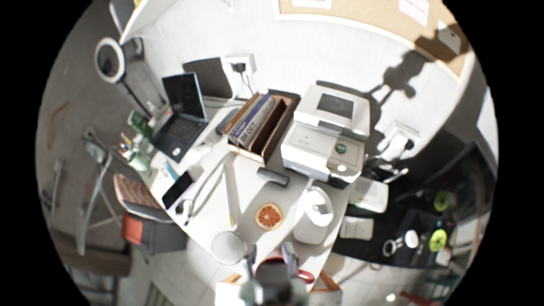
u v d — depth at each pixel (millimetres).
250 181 399
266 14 268
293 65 388
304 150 285
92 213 515
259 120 445
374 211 446
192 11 296
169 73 715
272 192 372
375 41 199
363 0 123
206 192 400
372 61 247
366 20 163
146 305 494
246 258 134
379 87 291
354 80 324
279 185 371
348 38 235
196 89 450
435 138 246
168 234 775
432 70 133
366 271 639
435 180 195
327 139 290
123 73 486
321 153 275
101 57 341
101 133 597
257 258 285
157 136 578
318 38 277
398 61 196
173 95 547
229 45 409
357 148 266
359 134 264
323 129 306
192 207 379
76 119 319
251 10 267
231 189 394
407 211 361
